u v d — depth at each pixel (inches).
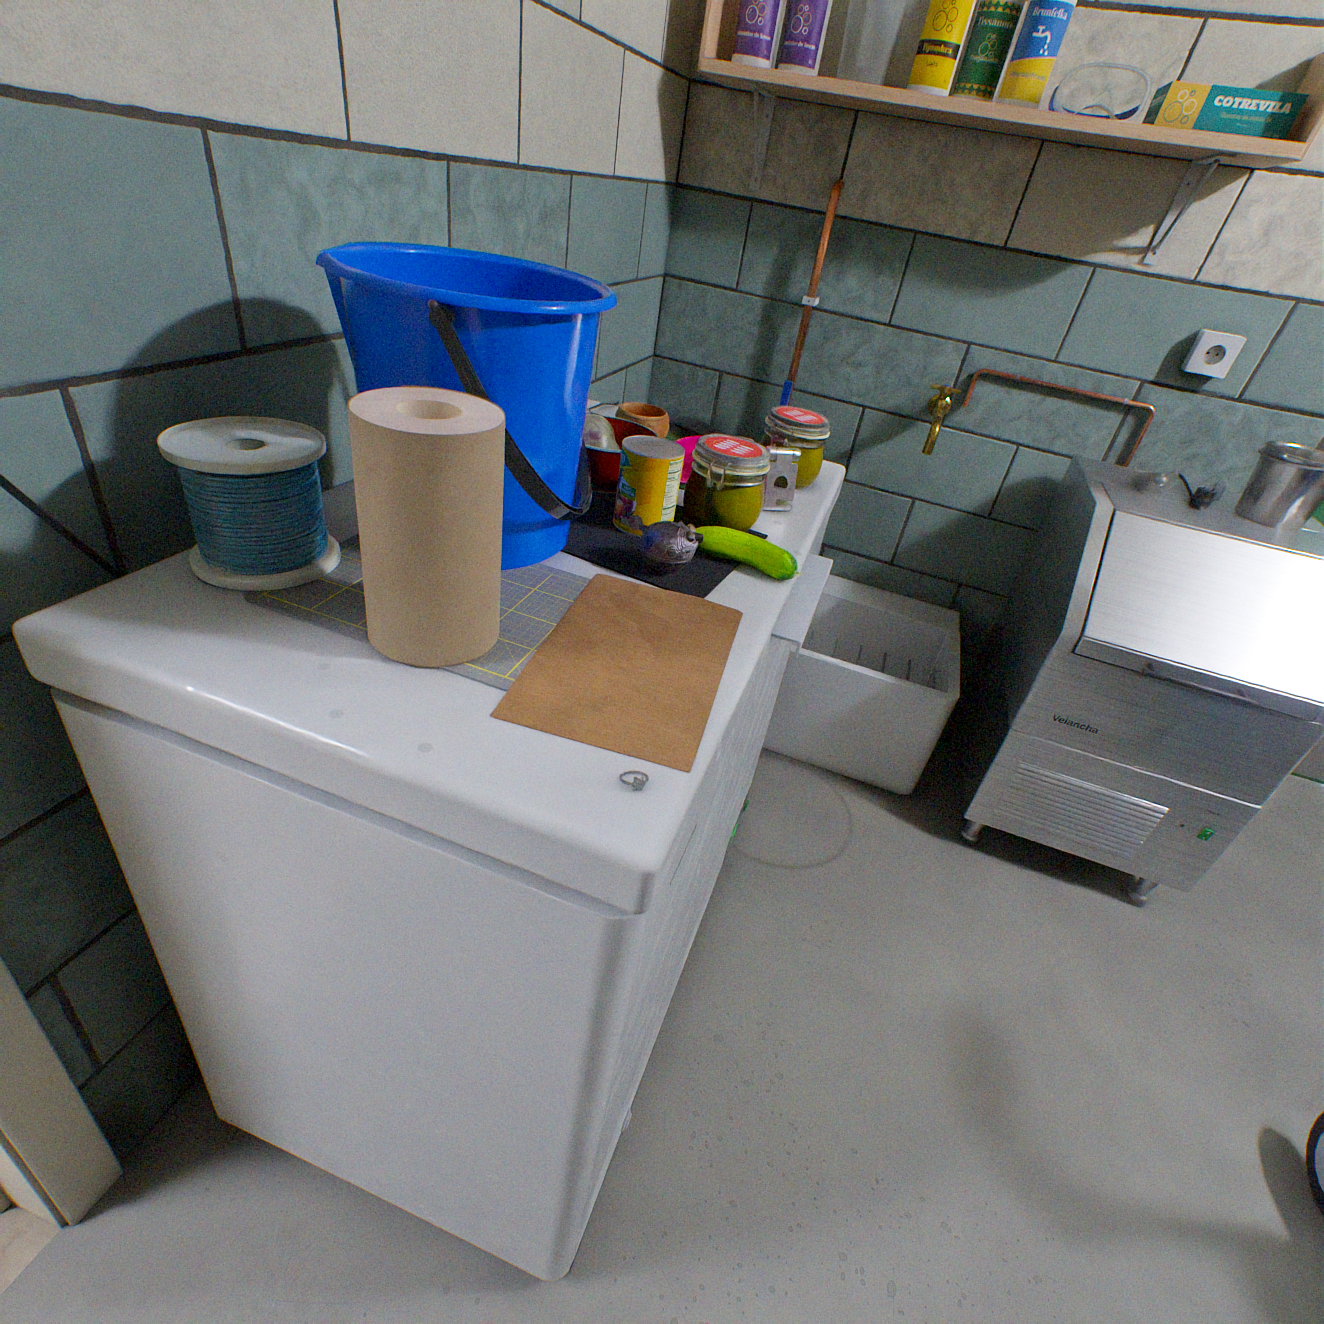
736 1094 48.50
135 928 36.21
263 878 26.50
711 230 73.04
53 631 23.54
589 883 20.69
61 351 25.38
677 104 66.78
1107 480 64.79
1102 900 68.04
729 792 41.24
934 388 71.46
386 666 24.68
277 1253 38.53
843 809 72.65
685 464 44.32
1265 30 55.60
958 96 59.51
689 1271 40.45
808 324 72.76
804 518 41.60
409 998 27.49
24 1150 33.91
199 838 26.53
